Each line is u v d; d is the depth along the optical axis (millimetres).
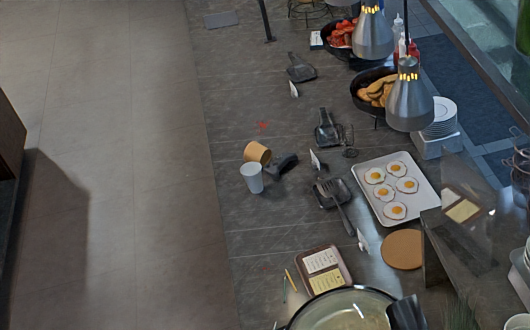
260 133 2630
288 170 2448
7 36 5157
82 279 3213
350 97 2822
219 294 3129
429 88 4497
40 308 3079
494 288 1574
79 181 3786
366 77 2732
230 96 2841
